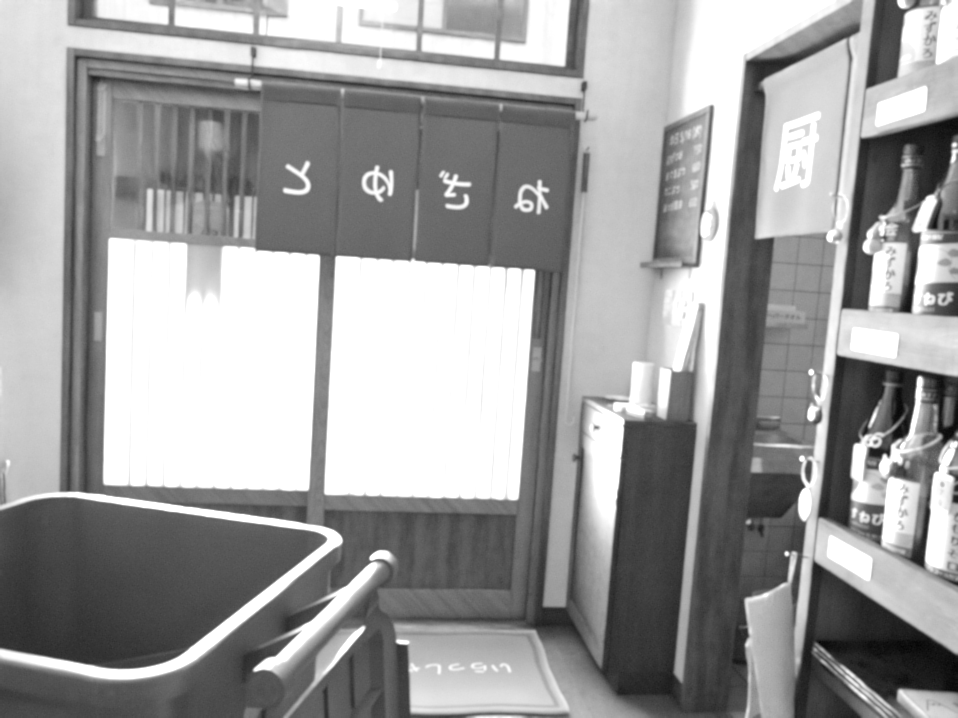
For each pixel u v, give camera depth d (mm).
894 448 1219
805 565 1395
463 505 2995
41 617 1421
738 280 2354
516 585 3055
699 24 2653
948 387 1303
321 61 2728
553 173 2798
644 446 2481
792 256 3023
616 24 2845
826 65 1961
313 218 2709
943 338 1091
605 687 2604
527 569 3054
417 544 2997
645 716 2443
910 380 1366
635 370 2744
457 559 3024
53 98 2630
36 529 1398
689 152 2653
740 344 2376
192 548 1378
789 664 1383
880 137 1313
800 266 3031
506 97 2816
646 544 2515
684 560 2538
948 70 1109
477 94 2801
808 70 2036
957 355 1063
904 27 1255
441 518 2999
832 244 3039
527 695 2503
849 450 1365
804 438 3107
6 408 2712
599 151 2885
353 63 2742
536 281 2942
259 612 1006
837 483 1368
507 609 3061
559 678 2644
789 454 2751
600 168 2892
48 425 2735
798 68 2078
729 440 2403
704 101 2579
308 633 962
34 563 1401
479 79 2803
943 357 1089
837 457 1363
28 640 1404
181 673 848
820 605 1388
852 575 1263
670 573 2536
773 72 2302
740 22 2348
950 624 1050
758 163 2325
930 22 1215
